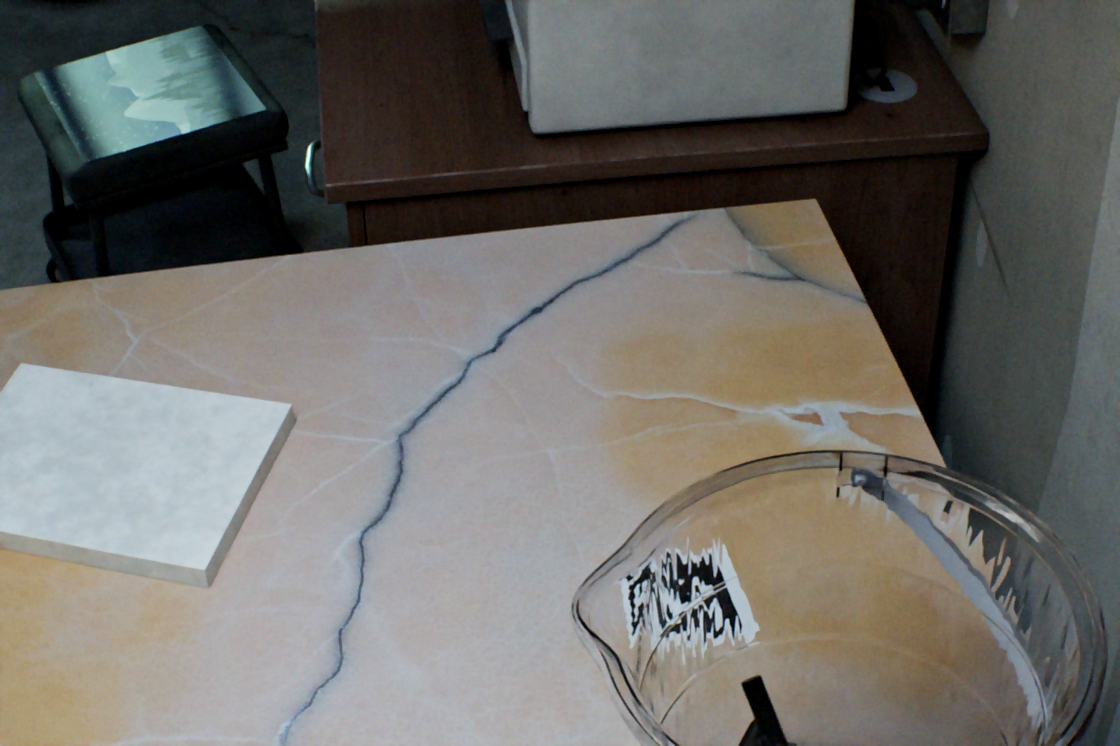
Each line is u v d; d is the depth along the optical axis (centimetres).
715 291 180.8
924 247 206.8
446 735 138.1
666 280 182.3
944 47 209.5
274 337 176.4
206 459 159.5
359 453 163.2
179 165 266.8
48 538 151.9
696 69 192.6
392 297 180.9
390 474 161.0
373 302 180.4
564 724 138.7
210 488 156.6
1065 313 180.5
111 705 140.5
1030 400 193.3
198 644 145.5
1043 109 180.3
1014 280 194.7
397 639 145.8
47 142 268.8
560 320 177.6
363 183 190.8
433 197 194.2
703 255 185.5
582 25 187.6
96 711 140.0
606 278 182.7
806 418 165.8
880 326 213.2
